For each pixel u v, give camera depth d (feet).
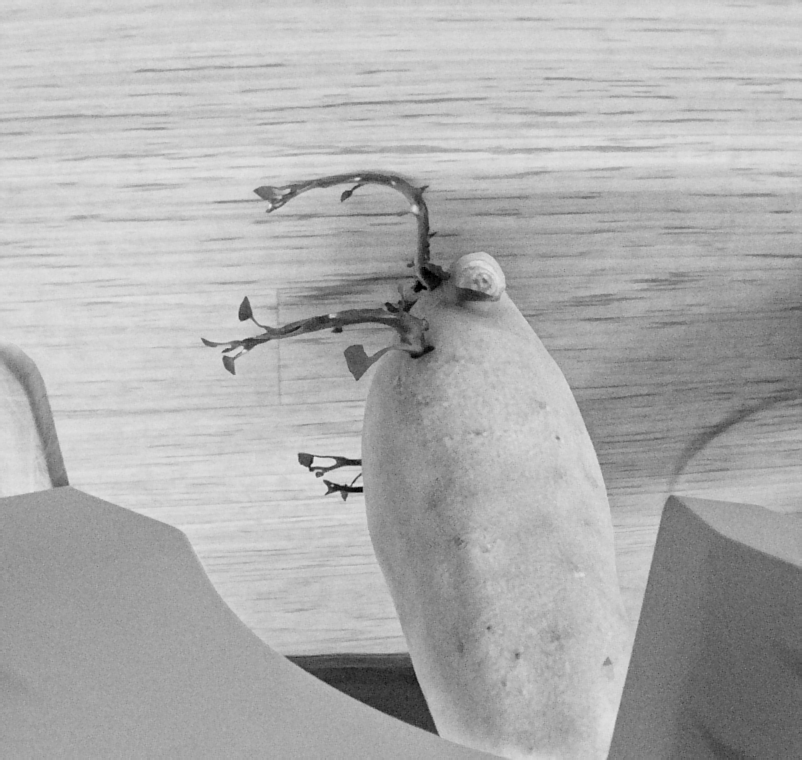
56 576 0.332
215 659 0.283
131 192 0.855
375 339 1.001
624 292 0.993
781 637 0.395
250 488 1.135
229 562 1.226
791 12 0.800
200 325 0.965
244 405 1.045
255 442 1.085
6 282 0.904
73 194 0.849
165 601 0.314
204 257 0.911
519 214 0.915
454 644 0.754
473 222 0.916
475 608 0.759
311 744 0.253
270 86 0.802
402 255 0.934
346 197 0.870
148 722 0.253
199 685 0.270
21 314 0.931
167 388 1.017
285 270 0.931
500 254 0.945
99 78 0.779
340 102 0.819
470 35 0.789
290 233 0.903
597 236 0.942
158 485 1.116
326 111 0.823
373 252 0.928
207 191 0.863
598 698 0.727
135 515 0.395
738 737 0.413
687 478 1.209
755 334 1.053
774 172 0.911
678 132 0.871
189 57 0.776
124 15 0.746
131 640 0.289
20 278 0.903
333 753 0.251
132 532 0.375
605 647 0.744
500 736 0.727
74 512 0.399
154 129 0.816
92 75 0.776
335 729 0.259
